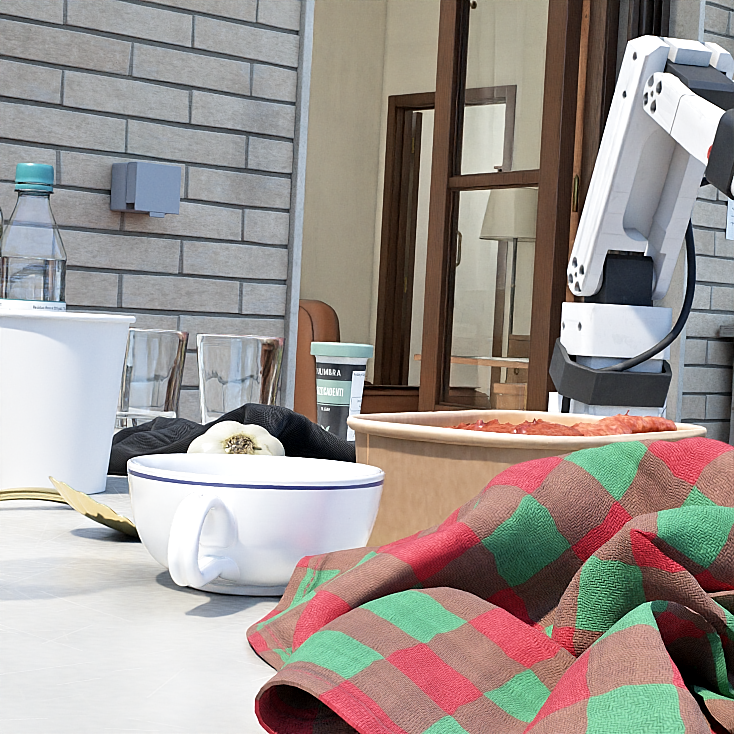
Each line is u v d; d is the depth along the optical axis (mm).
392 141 9734
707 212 3903
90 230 2755
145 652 471
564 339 903
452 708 391
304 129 3031
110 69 2758
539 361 4045
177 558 522
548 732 370
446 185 4398
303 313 5806
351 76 9650
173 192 2767
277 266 3026
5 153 2635
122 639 487
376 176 9831
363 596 449
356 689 375
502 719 399
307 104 3033
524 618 472
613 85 3992
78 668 446
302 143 3030
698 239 3885
